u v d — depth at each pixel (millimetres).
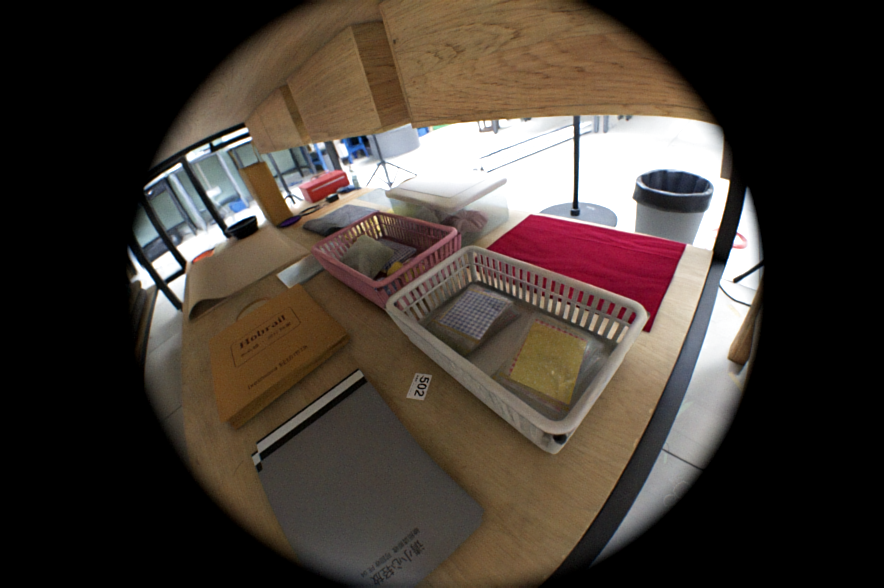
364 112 504
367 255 726
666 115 199
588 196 1312
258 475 352
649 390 344
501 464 321
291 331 564
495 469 318
